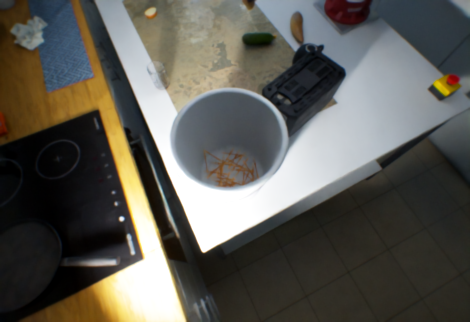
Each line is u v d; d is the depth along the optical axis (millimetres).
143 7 1256
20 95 1014
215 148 921
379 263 1576
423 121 973
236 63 1101
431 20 1504
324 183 876
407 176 1805
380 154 918
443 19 1444
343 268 1567
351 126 967
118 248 769
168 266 763
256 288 1528
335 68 867
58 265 737
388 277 1544
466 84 1470
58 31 1158
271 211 839
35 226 794
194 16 1225
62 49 1112
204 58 1115
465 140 1603
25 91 1022
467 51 1400
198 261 1593
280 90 827
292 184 876
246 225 822
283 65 1093
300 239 1639
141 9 1250
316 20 1205
